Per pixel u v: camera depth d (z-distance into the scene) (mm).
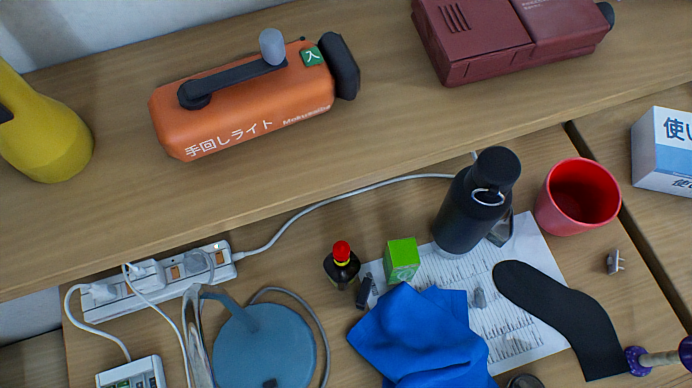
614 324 691
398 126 341
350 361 670
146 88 353
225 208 315
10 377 865
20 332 859
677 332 686
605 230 750
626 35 376
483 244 740
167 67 361
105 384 632
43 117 287
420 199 770
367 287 655
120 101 349
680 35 377
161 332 684
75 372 661
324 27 377
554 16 342
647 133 765
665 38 376
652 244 741
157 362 648
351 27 378
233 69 301
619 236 746
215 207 315
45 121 289
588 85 356
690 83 867
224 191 320
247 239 742
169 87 307
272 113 310
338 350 676
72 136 307
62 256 301
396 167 330
